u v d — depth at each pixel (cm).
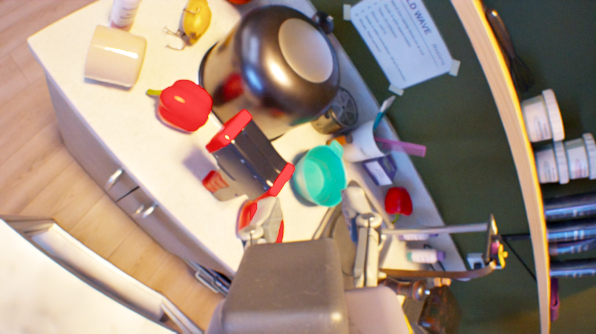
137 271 105.7
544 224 47.4
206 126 47.8
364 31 58.7
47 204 86.6
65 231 81.5
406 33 54.1
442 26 49.4
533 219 40.4
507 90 30.7
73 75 33.9
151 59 42.8
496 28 31.1
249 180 33.4
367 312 6.3
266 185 32.6
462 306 118.3
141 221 86.7
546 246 48.5
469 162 67.0
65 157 94.5
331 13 59.9
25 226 41.3
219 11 53.7
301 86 40.8
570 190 53.8
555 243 53.9
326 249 5.9
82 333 36.2
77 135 55.6
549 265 57.7
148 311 92.5
